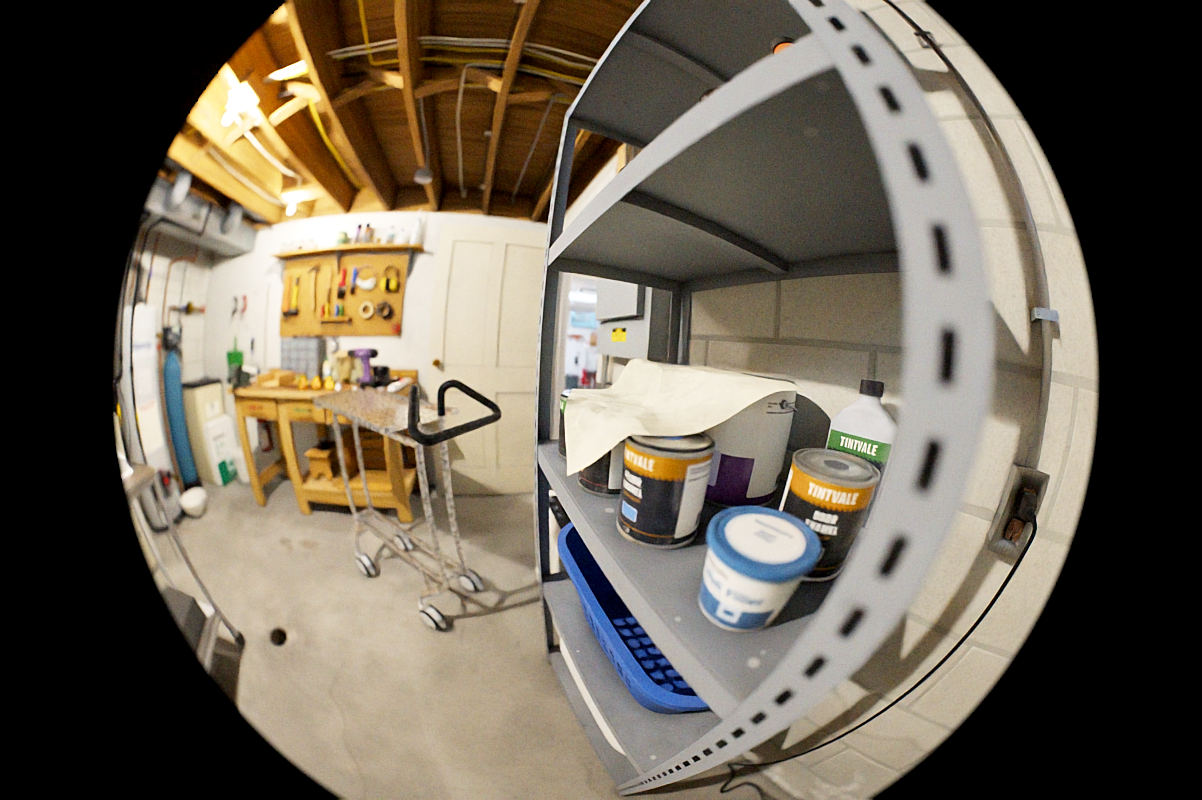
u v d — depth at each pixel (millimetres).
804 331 442
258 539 603
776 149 171
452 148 1224
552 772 249
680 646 160
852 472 211
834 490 197
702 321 699
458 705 435
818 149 148
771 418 352
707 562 202
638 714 280
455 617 854
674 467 276
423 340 1832
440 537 1385
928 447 52
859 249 299
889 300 284
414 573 1035
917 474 55
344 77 327
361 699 262
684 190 285
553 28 482
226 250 622
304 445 1418
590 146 1343
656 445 284
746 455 362
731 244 383
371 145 875
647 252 535
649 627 201
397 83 469
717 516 224
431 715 349
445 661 611
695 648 151
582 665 404
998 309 103
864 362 335
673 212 329
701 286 688
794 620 158
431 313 1680
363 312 1568
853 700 145
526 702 526
